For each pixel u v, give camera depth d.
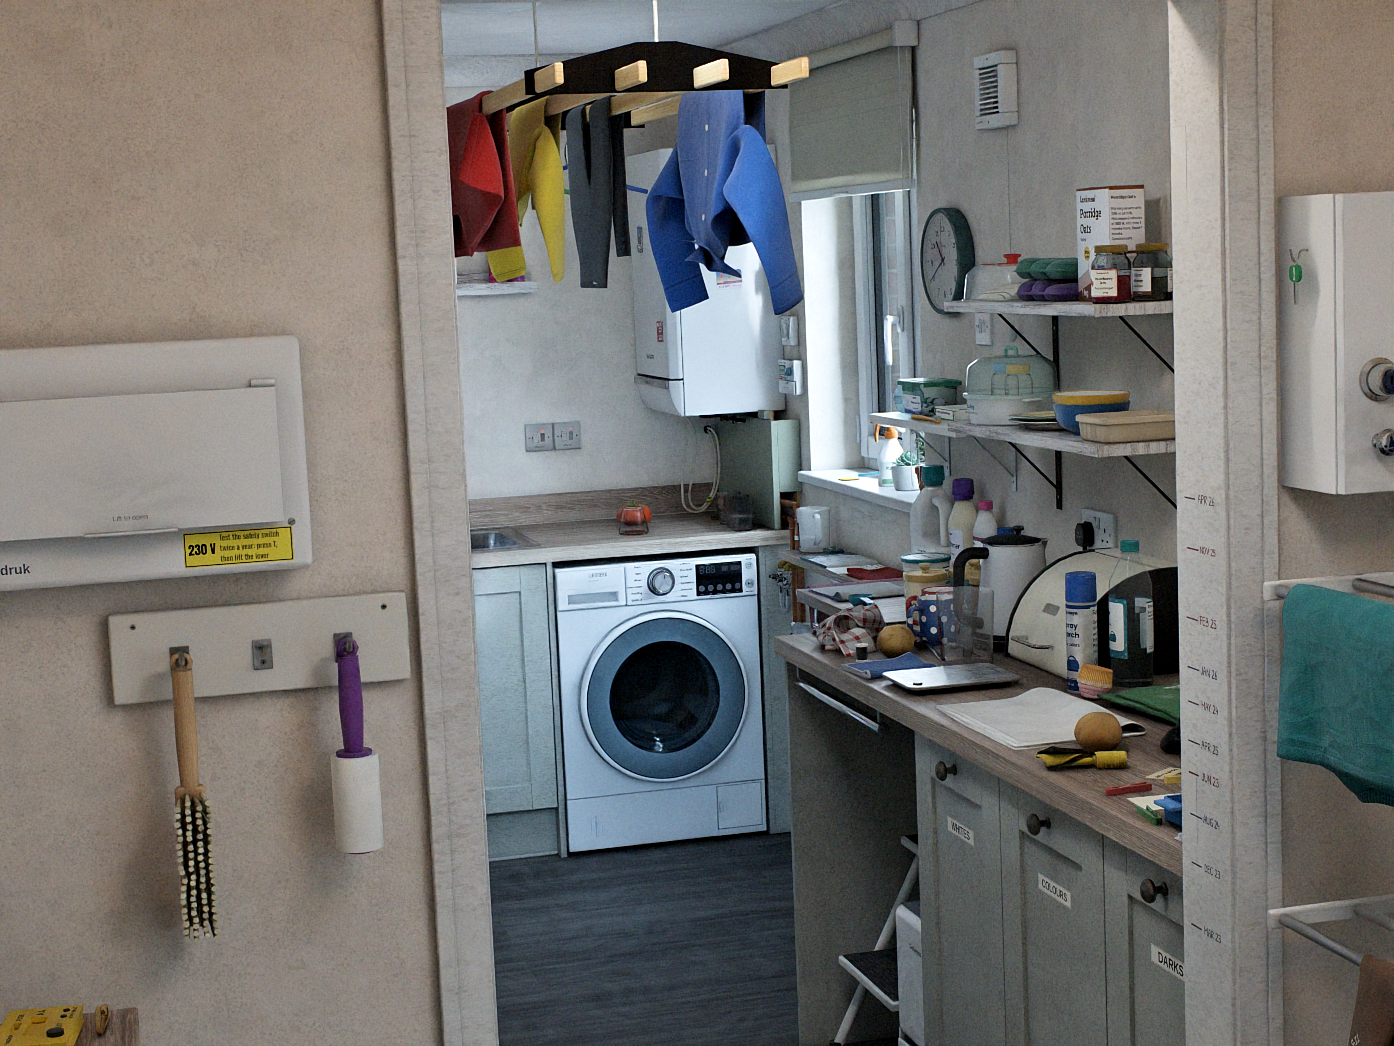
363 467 2.366
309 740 2.382
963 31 5.080
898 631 4.399
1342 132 2.620
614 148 3.886
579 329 6.909
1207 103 2.600
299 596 2.363
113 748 2.330
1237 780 2.664
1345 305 2.490
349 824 2.321
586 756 6.426
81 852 2.333
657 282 6.576
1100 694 3.883
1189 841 2.782
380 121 2.331
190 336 2.305
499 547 6.352
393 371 2.363
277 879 2.389
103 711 2.323
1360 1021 2.419
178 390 2.237
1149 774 3.374
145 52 2.263
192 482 2.223
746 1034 4.933
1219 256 2.599
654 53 3.276
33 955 2.331
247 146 2.299
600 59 3.256
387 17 2.306
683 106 3.763
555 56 6.717
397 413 2.369
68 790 2.322
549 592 6.358
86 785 2.326
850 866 4.807
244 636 2.334
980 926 3.765
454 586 2.393
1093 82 4.450
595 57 3.254
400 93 2.318
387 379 2.362
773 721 6.577
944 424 4.973
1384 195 2.488
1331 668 2.416
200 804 2.268
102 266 2.275
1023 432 4.390
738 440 6.804
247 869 2.380
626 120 4.188
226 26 2.281
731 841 6.552
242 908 2.383
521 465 6.908
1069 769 3.428
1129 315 4.107
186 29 2.271
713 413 6.551
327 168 2.322
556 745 6.412
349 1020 2.426
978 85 4.929
